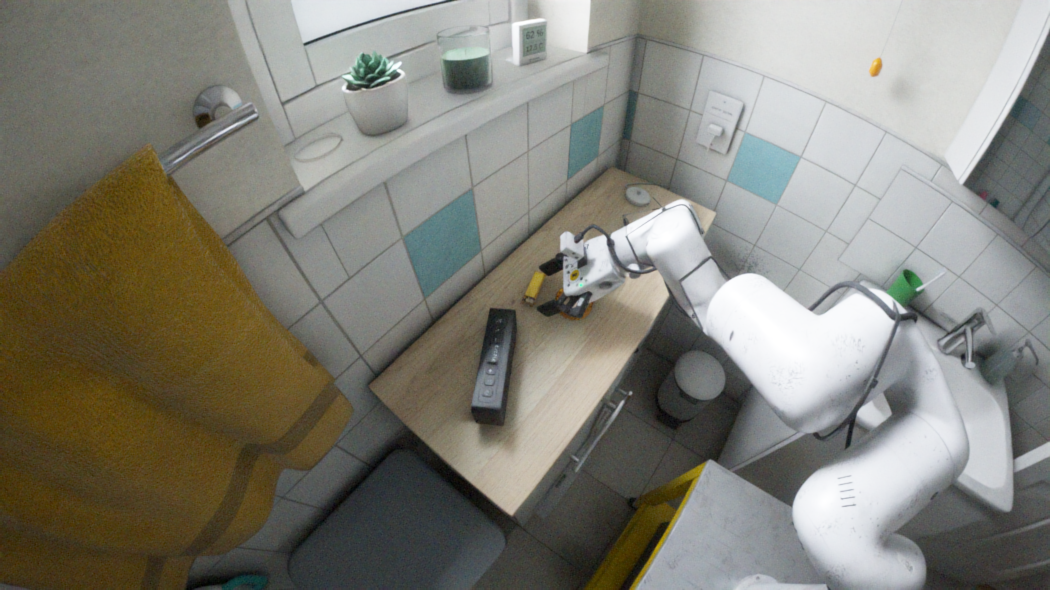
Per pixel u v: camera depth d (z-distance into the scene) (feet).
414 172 1.553
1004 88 0.860
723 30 2.103
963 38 1.019
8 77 0.248
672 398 4.162
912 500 0.525
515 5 2.047
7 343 0.325
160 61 0.576
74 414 0.499
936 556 2.335
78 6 0.324
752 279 1.044
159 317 0.657
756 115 2.352
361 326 1.739
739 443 3.443
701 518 1.906
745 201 2.874
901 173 1.793
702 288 1.497
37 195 0.423
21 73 0.275
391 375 1.986
